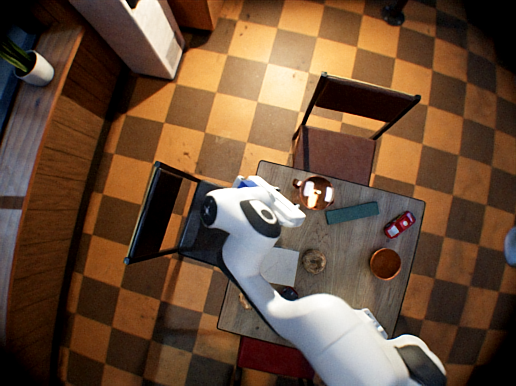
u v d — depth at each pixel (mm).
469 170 1741
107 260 1775
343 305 411
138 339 1731
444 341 1663
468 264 1696
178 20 1723
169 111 1834
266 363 1249
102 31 1337
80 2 1089
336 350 358
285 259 837
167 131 1824
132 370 1716
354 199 1011
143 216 944
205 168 1798
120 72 1760
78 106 1458
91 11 1157
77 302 1760
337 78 960
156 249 1093
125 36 1353
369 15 1843
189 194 1789
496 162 1738
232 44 1855
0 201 1028
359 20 1842
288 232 1010
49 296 1557
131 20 1191
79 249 1786
